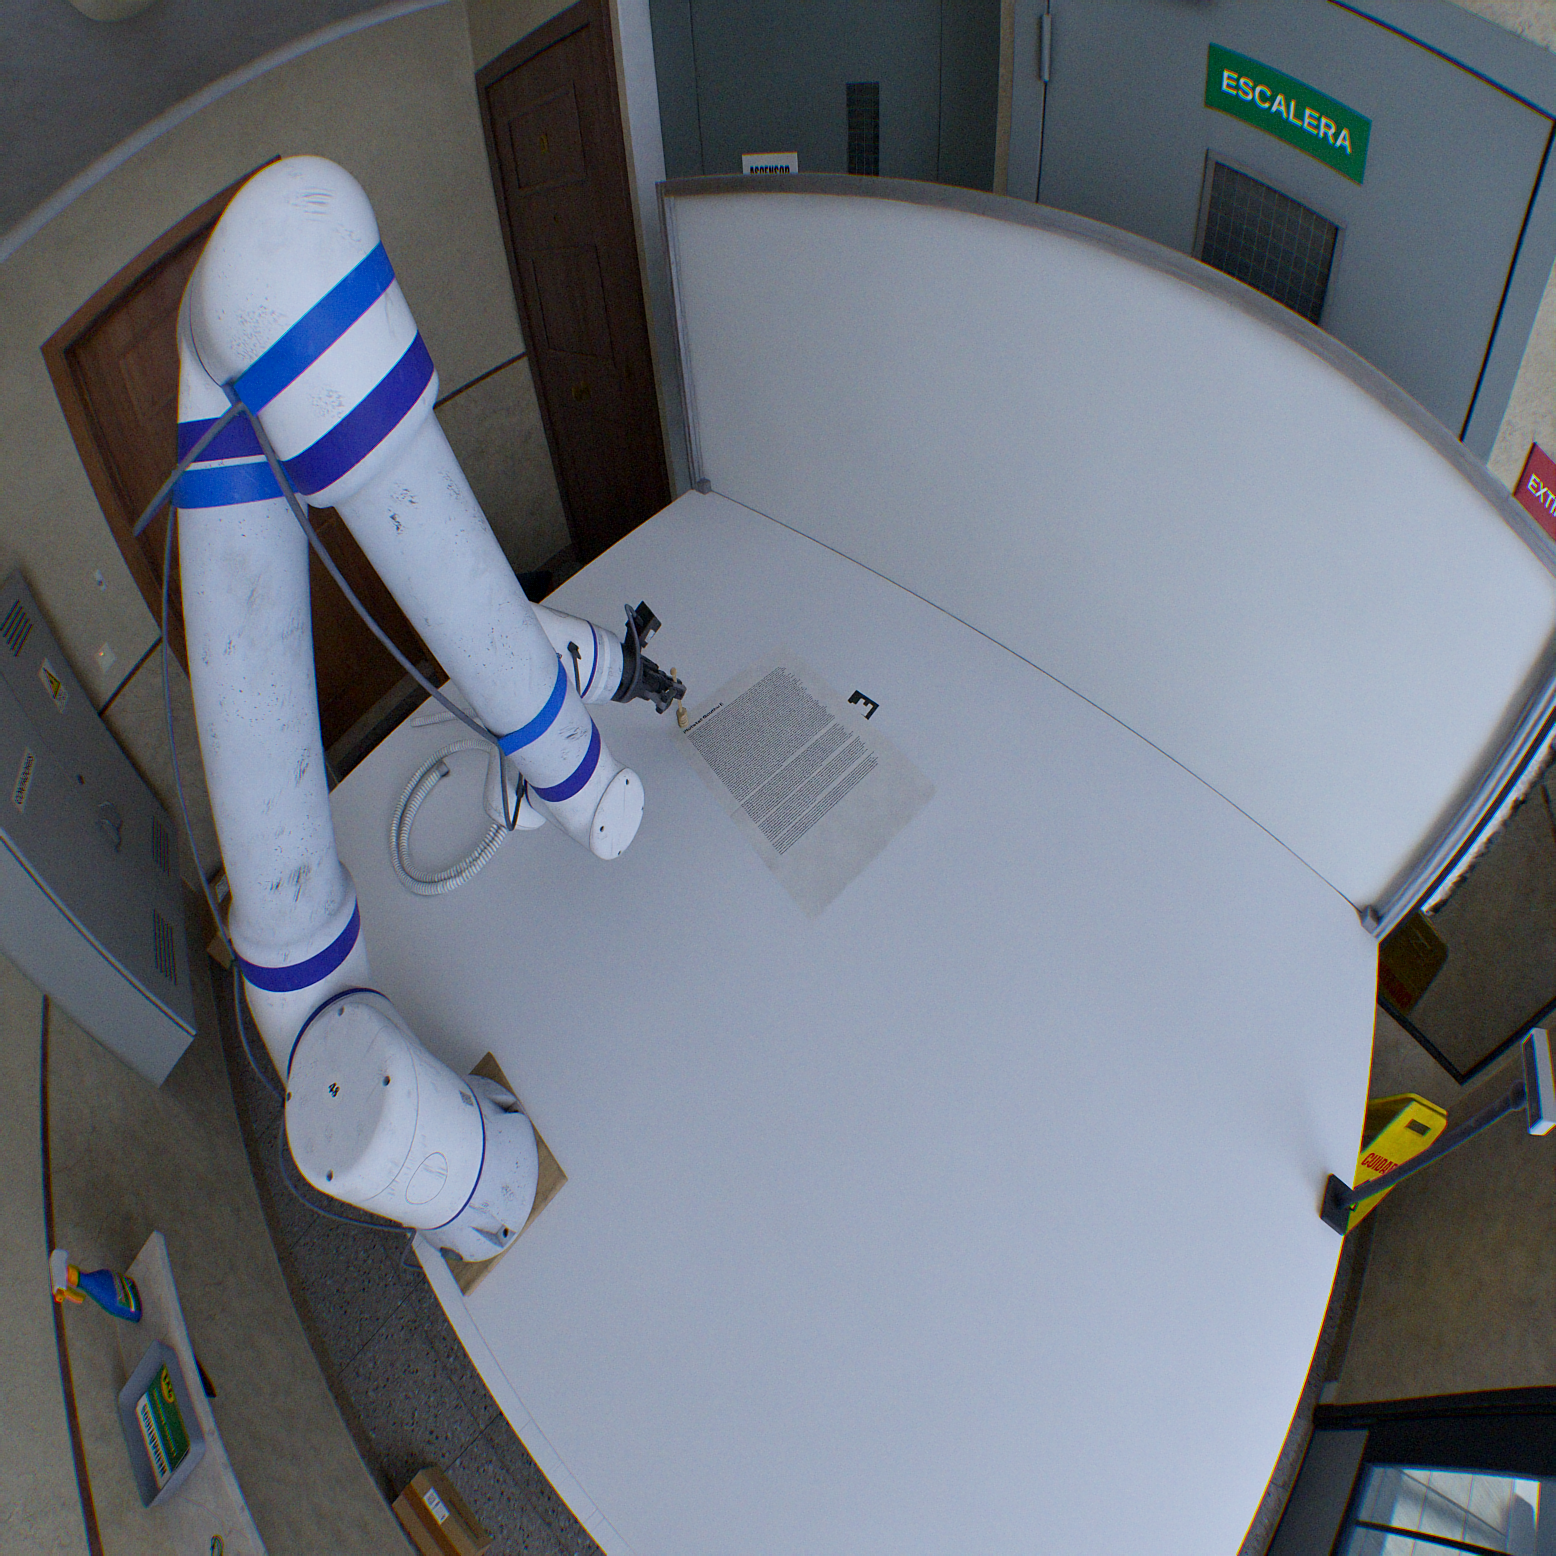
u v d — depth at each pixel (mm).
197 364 237
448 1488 870
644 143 1366
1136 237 535
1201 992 682
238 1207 1072
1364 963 638
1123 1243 527
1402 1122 704
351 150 1296
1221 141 510
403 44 1197
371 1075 409
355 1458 813
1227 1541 262
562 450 2570
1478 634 365
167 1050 993
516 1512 880
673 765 982
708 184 947
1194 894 768
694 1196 615
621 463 2276
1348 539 511
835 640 1133
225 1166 1122
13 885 497
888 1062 691
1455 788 463
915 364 917
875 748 974
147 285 912
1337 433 463
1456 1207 556
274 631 358
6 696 551
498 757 721
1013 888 810
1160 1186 553
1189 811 853
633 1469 438
